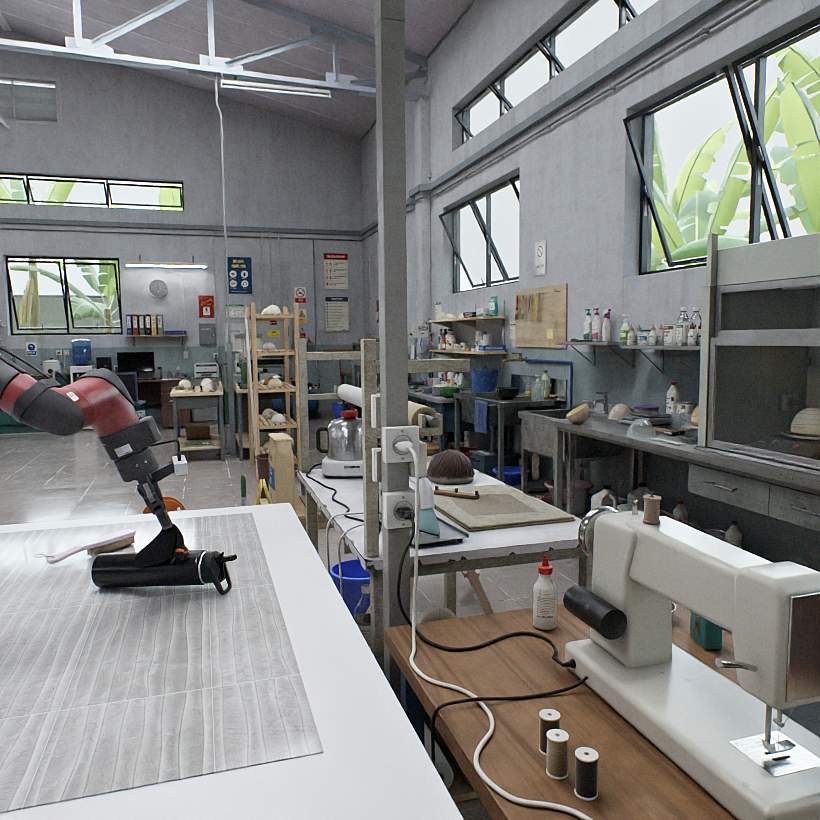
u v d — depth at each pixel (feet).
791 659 2.758
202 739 3.034
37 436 32.371
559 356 18.091
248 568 5.288
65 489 20.777
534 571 13.132
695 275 13.046
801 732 3.137
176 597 4.708
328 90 26.232
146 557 4.644
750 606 2.890
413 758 2.895
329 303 38.624
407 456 4.716
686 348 12.191
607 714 3.605
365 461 5.217
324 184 37.980
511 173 20.689
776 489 8.557
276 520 6.707
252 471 23.315
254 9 26.055
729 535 11.703
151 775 2.786
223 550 5.745
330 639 4.046
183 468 4.596
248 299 37.330
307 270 38.126
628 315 15.124
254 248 37.184
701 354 10.045
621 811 2.869
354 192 38.508
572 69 16.945
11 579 5.095
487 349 20.907
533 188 19.119
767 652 2.811
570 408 17.377
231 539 6.058
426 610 11.309
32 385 3.984
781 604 2.744
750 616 2.892
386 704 3.323
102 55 23.914
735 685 3.563
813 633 2.780
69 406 4.047
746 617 2.914
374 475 5.007
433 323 27.679
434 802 2.620
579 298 17.036
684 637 4.513
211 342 36.667
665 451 10.435
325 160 37.880
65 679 3.583
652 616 3.790
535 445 15.702
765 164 11.990
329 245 38.361
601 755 3.253
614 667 3.769
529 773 3.124
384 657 5.077
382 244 4.689
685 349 12.217
